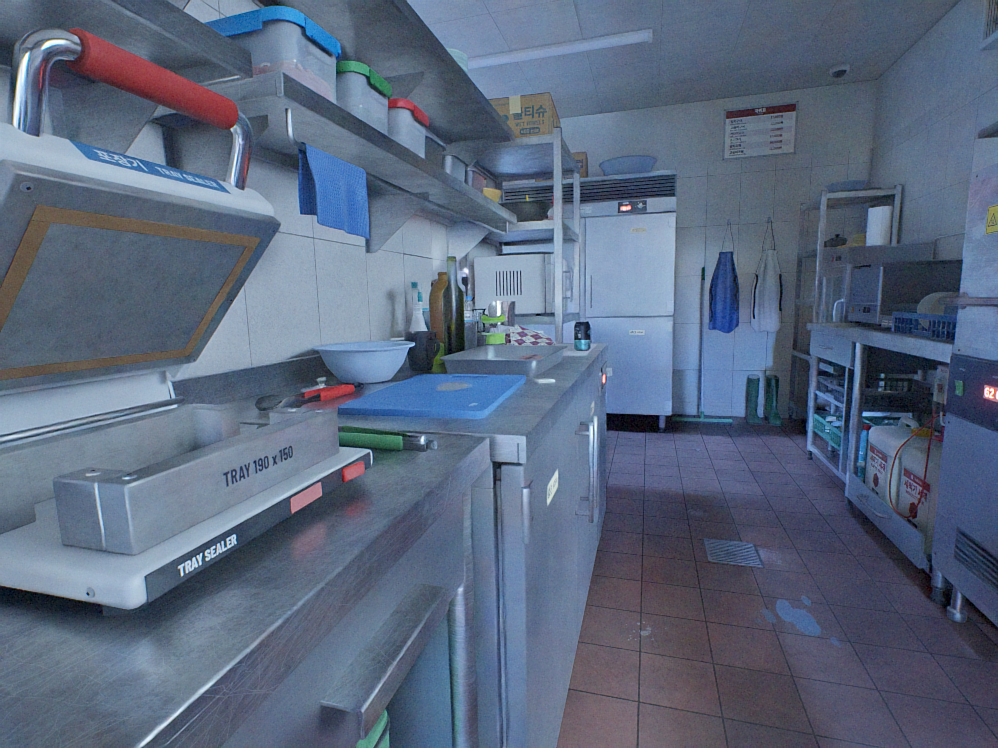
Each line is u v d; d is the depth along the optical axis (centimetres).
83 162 35.2
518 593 75.0
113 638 29.5
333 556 38.5
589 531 159.4
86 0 56.5
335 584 36.2
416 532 48.9
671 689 138.0
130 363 50.1
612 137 441.3
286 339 121.0
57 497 34.0
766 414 428.0
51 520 38.8
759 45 326.9
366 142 101.3
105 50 35.2
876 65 360.0
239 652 28.1
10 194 31.3
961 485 153.1
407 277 181.0
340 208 94.4
